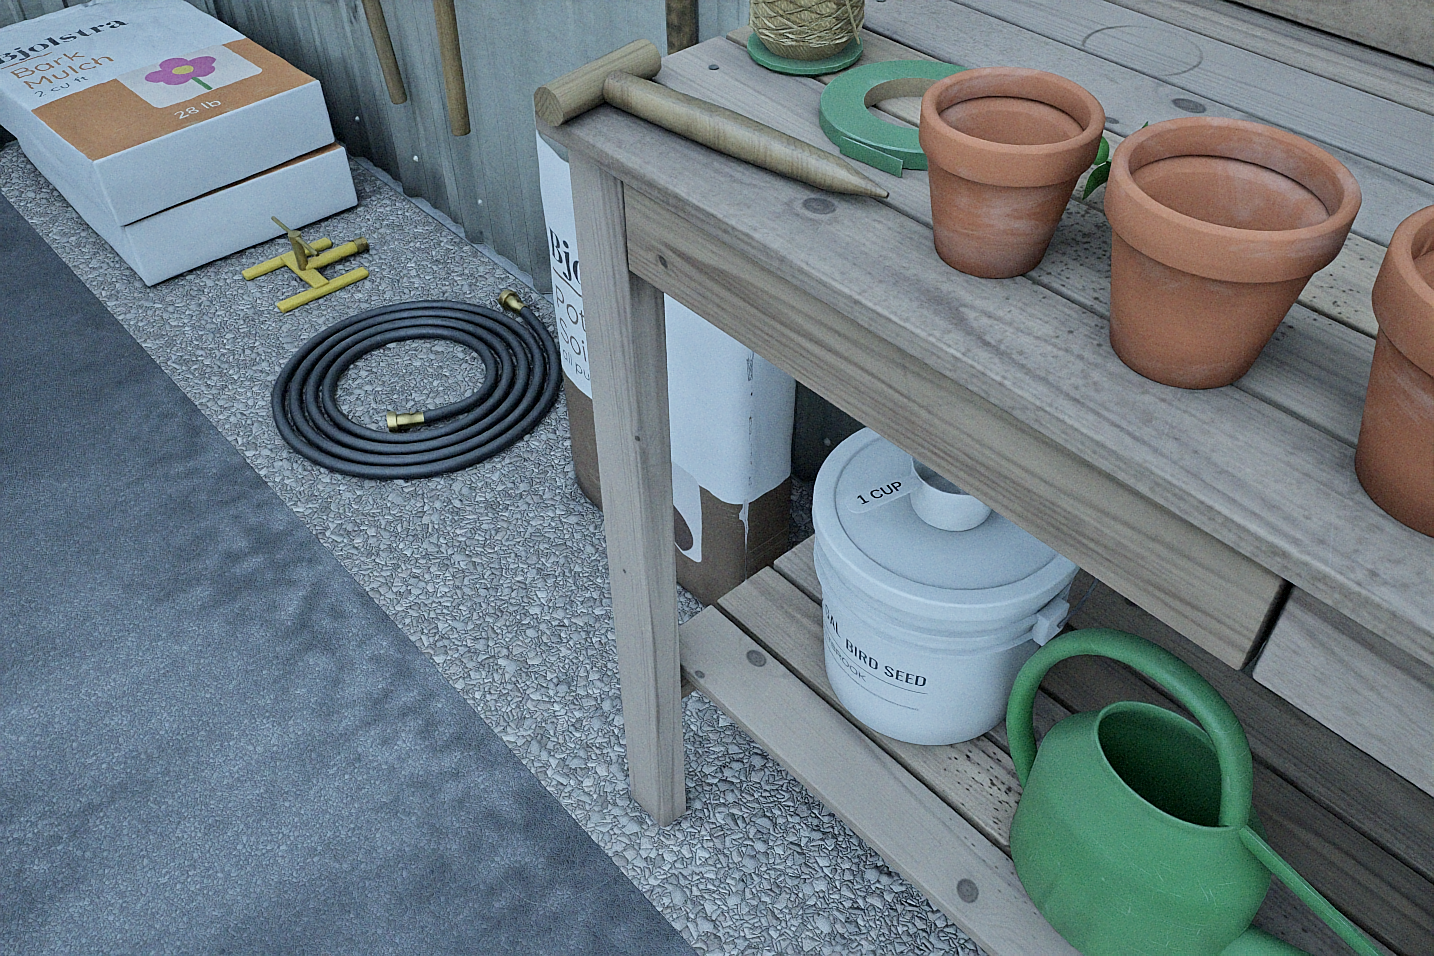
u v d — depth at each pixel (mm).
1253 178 625
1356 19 914
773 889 1392
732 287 812
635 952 1340
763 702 1256
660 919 1367
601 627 1674
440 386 2058
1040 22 960
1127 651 932
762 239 736
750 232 742
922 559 1076
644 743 1358
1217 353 604
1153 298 594
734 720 1254
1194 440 600
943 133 644
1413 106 857
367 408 2018
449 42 1797
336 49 2459
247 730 1556
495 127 2126
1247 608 605
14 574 1754
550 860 1421
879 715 1203
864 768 1198
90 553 1783
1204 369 614
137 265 2240
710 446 1473
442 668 1625
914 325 670
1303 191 610
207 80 2289
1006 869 1119
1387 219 746
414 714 1572
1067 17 967
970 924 1081
